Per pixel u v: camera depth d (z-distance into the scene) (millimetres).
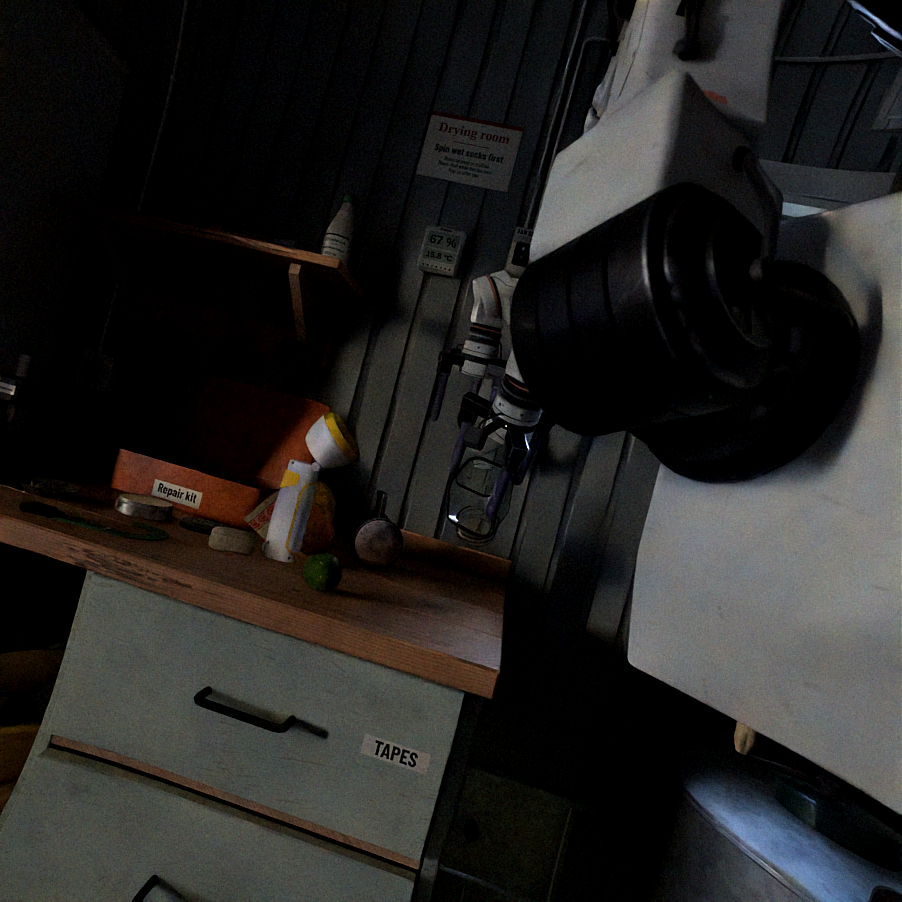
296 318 1270
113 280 1404
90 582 734
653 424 310
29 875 721
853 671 281
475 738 1255
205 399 1326
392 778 678
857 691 283
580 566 1247
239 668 705
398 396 1317
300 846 687
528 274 314
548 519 1259
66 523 791
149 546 794
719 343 251
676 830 855
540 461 1274
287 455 1267
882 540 274
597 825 1218
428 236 1296
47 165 1261
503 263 1297
